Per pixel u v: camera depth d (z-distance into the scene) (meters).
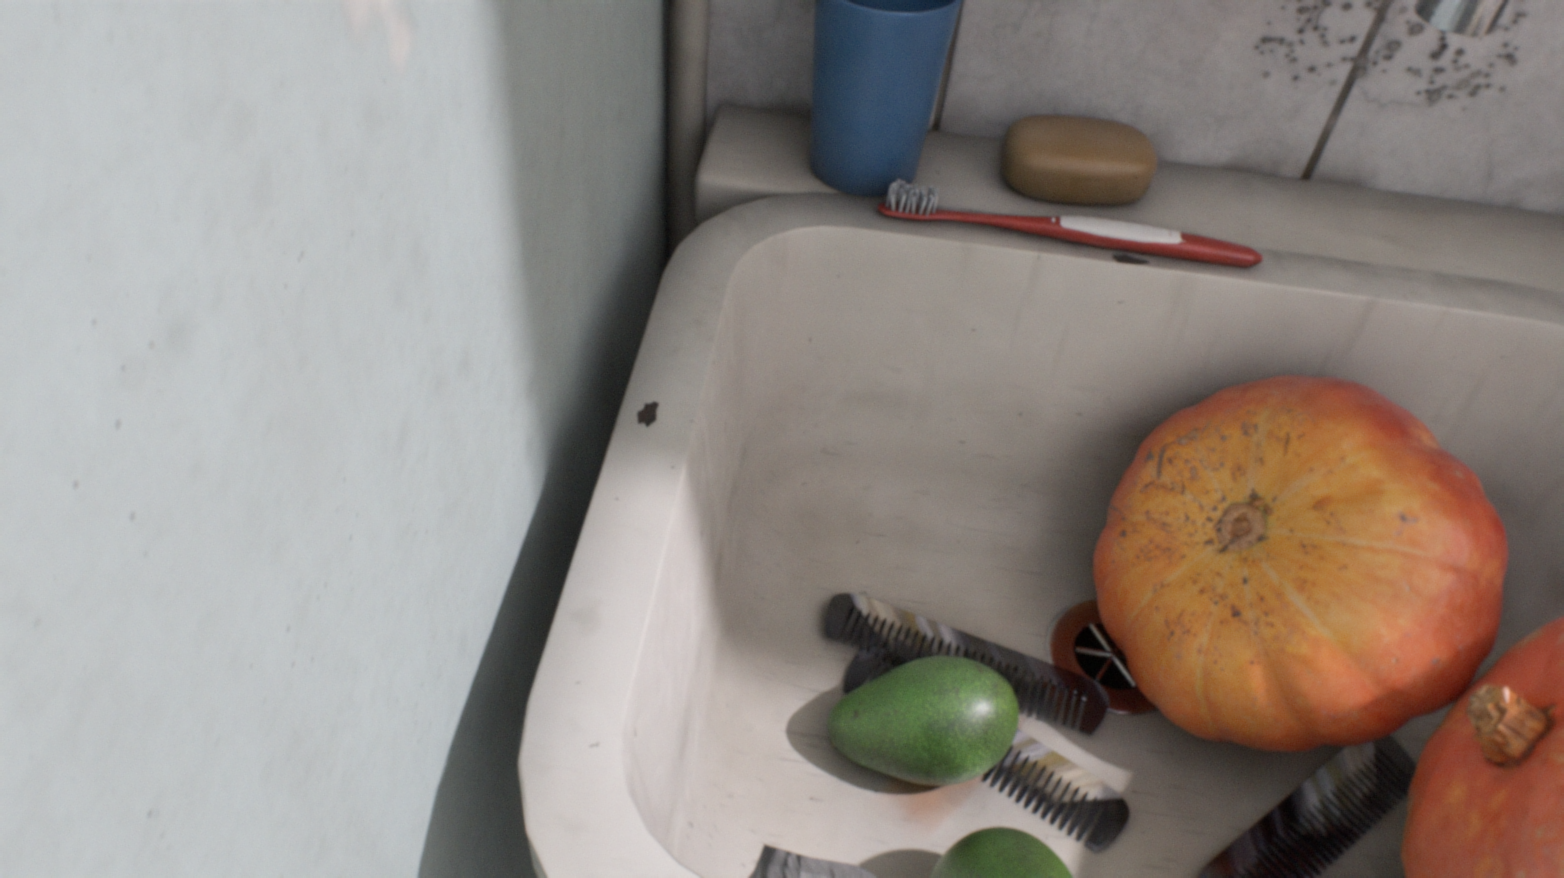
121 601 0.183
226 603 0.218
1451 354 0.560
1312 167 0.619
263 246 0.213
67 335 0.161
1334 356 0.568
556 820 0.333
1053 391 0.600
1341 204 0.604
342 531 0.269
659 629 0.404
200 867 0.221
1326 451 0.492
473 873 0.440
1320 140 0.607
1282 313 0.556
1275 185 0.612
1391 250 0.577
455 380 0.337
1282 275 0.554
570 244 0.458
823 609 0.600
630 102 0.538
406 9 0.264
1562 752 0.383
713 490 0.502
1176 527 0.532
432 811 0.374
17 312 0.150
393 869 0.341
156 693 0.197
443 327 0.320
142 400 0.182
